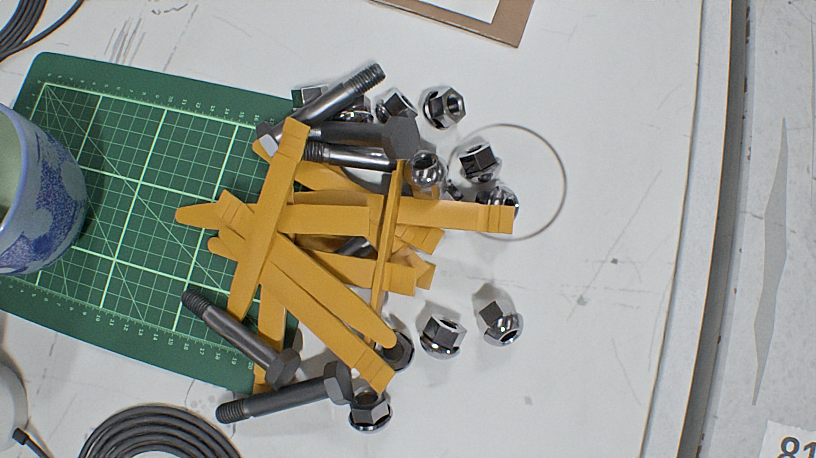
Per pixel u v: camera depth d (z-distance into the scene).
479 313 0.294
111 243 0.310
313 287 0.278
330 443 0.295
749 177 0.318
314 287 0.278
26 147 0.233
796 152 0.323
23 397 0.290
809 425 0.289
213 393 0.299
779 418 0.290
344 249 0.299
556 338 0.309
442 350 0.284
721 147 0.328
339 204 0.299
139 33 0.341
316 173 0.308
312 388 0.277
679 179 0.329
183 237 0.312
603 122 0.335
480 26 0.342
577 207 0.324
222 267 0.309
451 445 0.297
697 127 0.330
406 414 0.299
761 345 0.298
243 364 0.299
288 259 0.282
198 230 0.313
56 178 0.256
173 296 0.305
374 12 0.346
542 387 0.304
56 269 0.306
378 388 0.266
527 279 0.315
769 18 0.342
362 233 0.273
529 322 0.310
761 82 0.332
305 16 0.345
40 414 0.292
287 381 0.287
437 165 0.282
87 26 0.342
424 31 0.344
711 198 0.321
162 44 0.339
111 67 0.332
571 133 0.333
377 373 0.265
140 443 0.292
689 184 0.324
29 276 0.305
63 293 0.304
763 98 0.329
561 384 0.304
